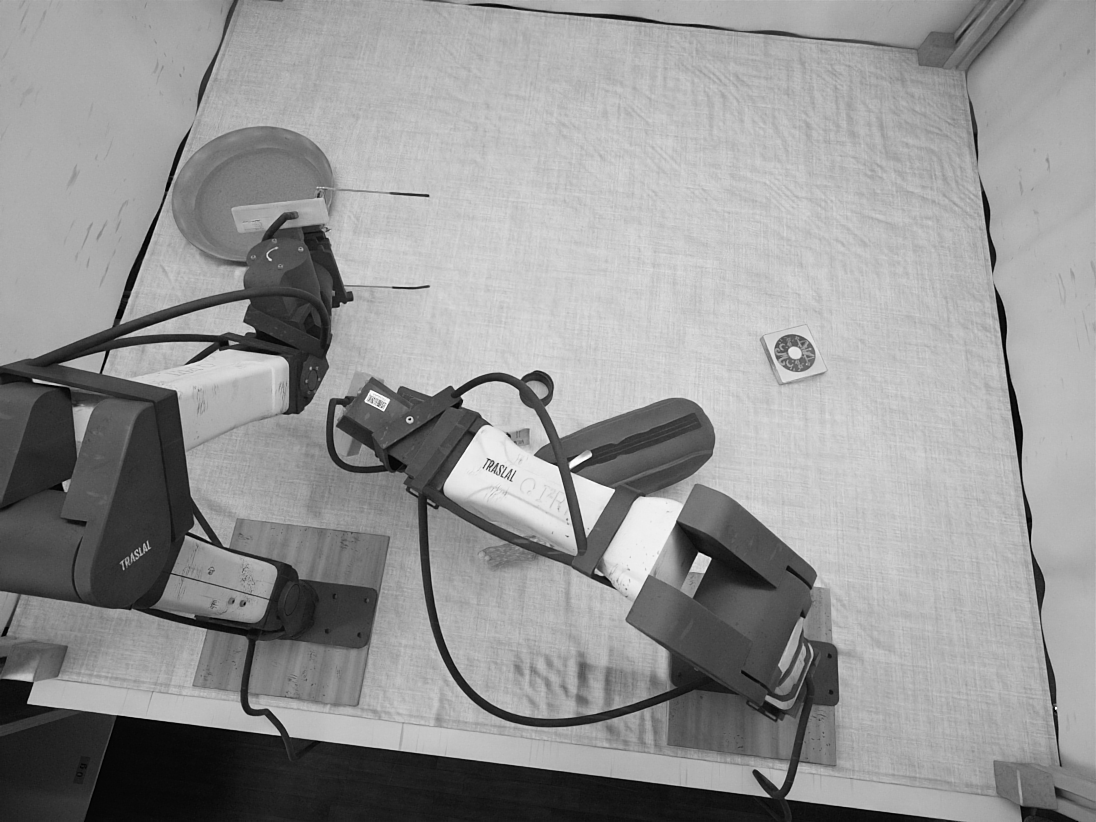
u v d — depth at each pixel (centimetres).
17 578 30.8
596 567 33.7
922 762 65.0
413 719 65.6
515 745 65.2
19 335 65.4
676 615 29.6
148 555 34.7
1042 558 70.9
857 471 74.9
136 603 36.1
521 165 88.4
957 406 77.7
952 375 79.1
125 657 67.1
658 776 64.5
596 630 68.7
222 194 85.3
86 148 71.7
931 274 83.7
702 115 91.8
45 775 137.9
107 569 31.5
